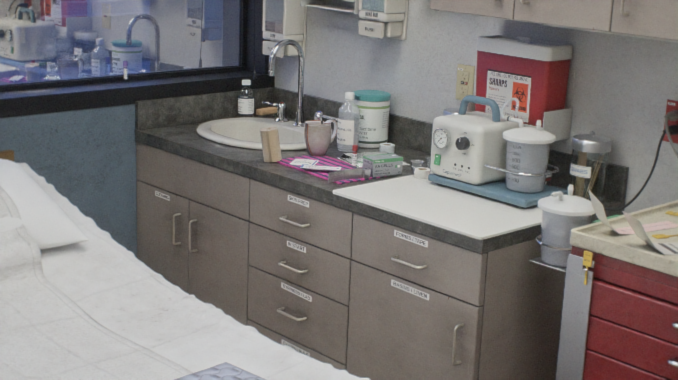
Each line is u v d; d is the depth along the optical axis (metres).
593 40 3.105
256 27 4.134
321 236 3.147
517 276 2.822
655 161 2.925
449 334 2.826
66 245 2.953
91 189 3.733
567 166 3.208
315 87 4.010
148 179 3.785
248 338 2.602
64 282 2.789
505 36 3.313
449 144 3.086
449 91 3.532
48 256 2.883
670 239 2.573
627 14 2.627
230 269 3.501
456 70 3.498
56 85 3.690
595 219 3.016
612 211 3.066
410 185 3.150
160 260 3.801
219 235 3.519
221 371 2.404
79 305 2.712
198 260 3.628
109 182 3.776
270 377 2.395
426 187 3.135
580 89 3.161
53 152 3.605
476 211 2.905
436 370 2.879
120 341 2.545
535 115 3.140
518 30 3.295
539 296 2.909
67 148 3.637
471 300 2.753
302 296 3.249
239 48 4.197
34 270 2.777
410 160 3.500
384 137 3.662
